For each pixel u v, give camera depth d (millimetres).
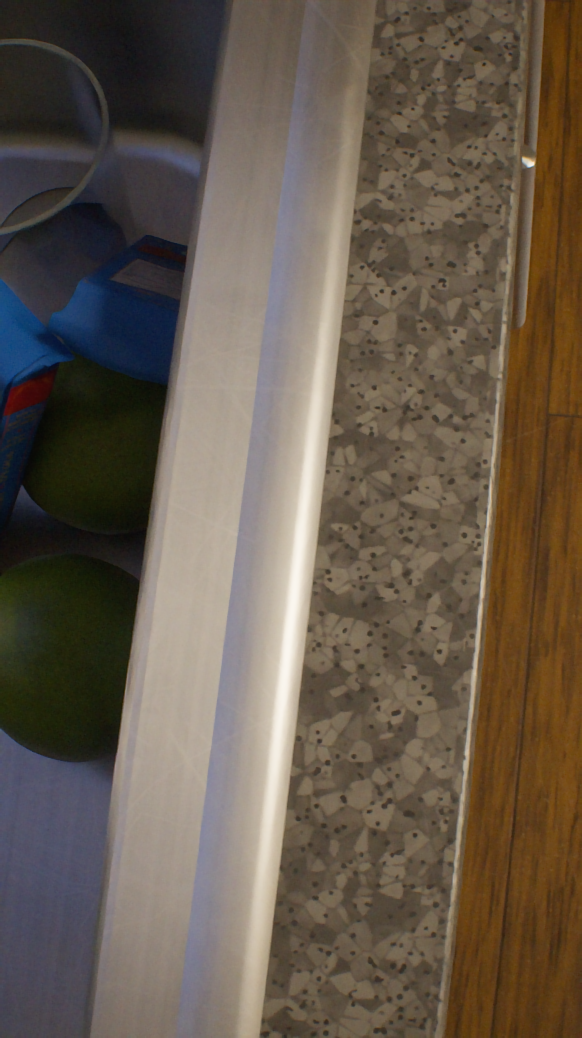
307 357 396
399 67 419
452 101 415
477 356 396
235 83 420
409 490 389
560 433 1326
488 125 412
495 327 397
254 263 406
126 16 539
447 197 408
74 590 502
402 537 386
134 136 602
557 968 1216
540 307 1356
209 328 402
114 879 370
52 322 474
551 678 1275
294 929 365
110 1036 360
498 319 398
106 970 364
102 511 525
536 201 1381
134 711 379
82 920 532
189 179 598
